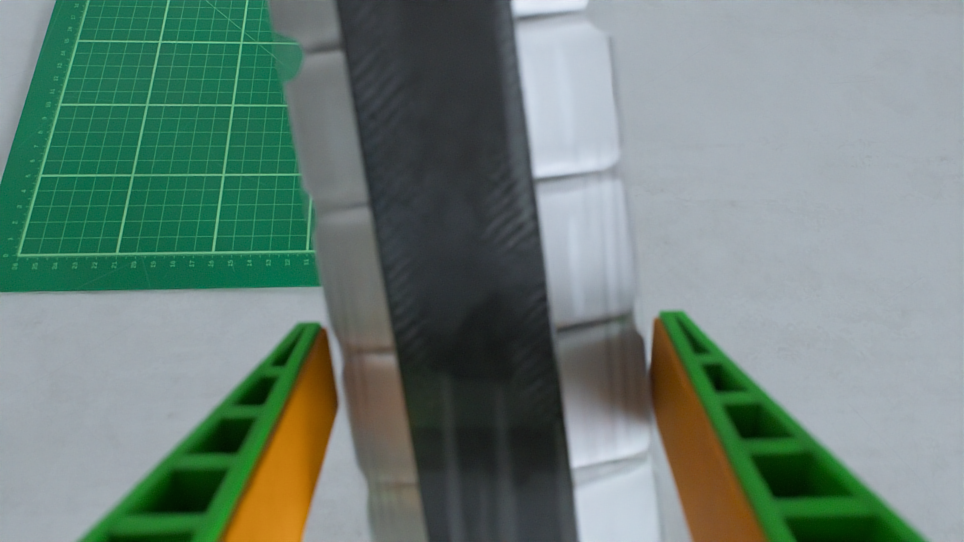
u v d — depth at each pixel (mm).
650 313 379
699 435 88
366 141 85
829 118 451
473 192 86
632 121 437
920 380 373
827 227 413
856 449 354
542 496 93
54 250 365
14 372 337
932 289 400
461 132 84
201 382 343
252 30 442
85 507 313
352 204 109
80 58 422
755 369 369
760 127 443
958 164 442
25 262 360
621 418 113
